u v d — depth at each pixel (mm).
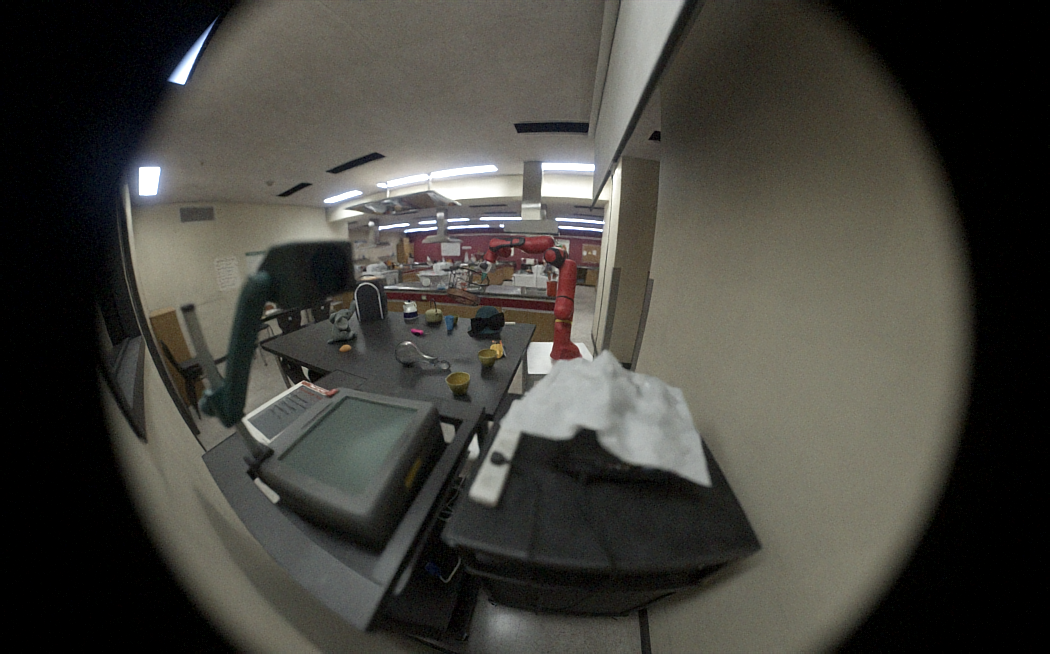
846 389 193
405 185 3184
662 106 932
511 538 288
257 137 821
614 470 376
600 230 9305
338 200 3327
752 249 470
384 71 764
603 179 963
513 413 431
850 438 164
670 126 887
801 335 312
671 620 375
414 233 11325
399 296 3249
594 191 1467
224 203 1545
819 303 267
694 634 263
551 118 1495
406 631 194
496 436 520
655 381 524
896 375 106
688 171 788
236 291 2068
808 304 295
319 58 485
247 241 2119
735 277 551
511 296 2944
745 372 484
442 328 1605
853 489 127
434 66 824
